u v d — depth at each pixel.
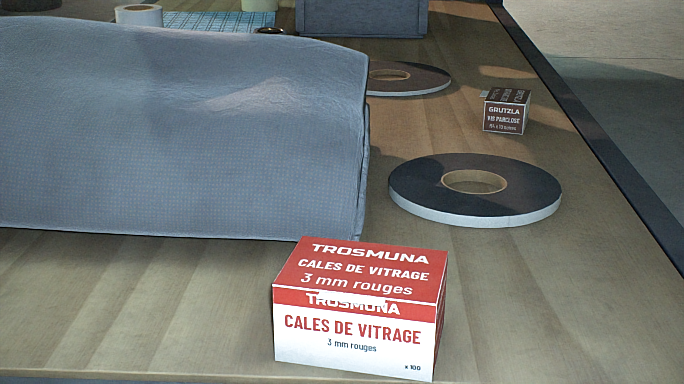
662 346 0.690
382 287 0.634
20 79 0.888
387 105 1.349
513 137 1.200
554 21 3.228
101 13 3.317
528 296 0.767
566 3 3.624
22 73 0.898
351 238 0.824
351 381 0.644
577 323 0.723
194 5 2.225
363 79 1.002
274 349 0.662
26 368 0.655
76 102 0.870
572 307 0.749
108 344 0.687
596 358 0.673
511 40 1.832
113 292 0.768
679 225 0.924
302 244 0.704
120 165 0.826
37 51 0.937
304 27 1.839
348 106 0.920
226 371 0.652
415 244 0.867
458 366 0.661
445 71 1.530
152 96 0.892
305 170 0.820
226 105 0.879
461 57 1.675
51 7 3.374
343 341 0.644
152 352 0.676
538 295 0.769
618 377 0.649
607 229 0.906
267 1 2.127
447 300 0.759
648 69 2.508
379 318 0.629
